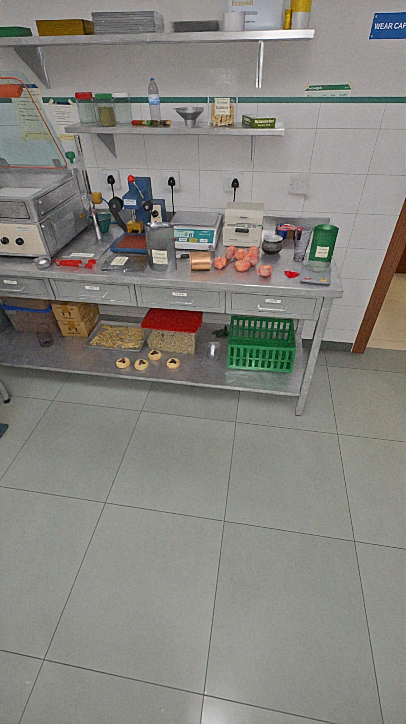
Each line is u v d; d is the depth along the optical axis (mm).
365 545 1535
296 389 1993
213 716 1140
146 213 1845
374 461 1855
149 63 1629
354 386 2281
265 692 1182
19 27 1488
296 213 1964
